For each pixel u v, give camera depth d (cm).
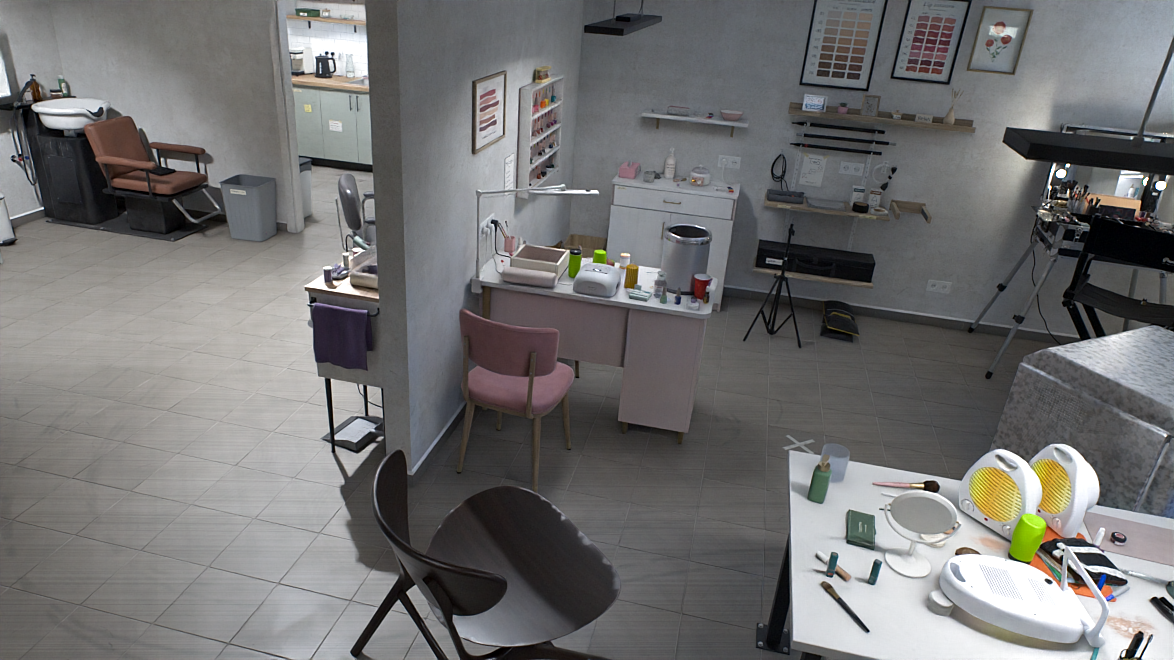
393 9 268.7
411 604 258.7
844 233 549.9
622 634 283.4
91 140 591.0
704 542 332.0
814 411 438.8
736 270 578.9
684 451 393.8
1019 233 523.3
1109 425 280.4
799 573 208.3
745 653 279.2
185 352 453.2
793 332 534.7
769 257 543.6
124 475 347.4
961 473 392.1
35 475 343.4
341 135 826.5
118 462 355.6
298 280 560.7
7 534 309.2
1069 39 472.5
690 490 364.6
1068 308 430.5
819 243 556.7
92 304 502.9
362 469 362.8
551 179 517.3
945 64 492.4
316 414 402.6
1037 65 481.8
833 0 492.4
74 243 597.5
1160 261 394.0
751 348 507.5
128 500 332.4
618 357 387.7
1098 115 485.1
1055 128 493.4
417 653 269.8
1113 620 200.0
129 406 398.0
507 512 282.7
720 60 522.8
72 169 616.0
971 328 550.3
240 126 625.5
